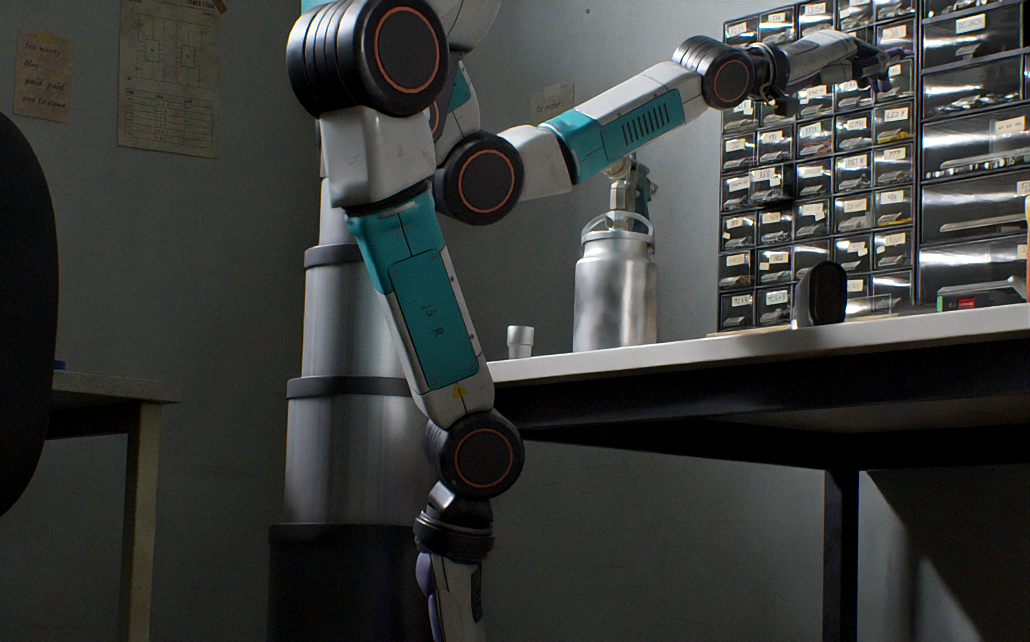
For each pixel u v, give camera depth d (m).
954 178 2.799
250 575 4.248
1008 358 2.166
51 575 3.994
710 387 2.468
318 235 4.384
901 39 2.956
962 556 3.117
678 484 3.556
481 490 1.840
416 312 1.809
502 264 3.946
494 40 4.029
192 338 4.211
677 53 2.576
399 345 1.834
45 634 3.978
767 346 2.358
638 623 3.591
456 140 2.397
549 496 3.787
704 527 3.502
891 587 3.207
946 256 2.860
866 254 2.981
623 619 3.619
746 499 3.440
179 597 4.150
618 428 2.940
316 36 1.787
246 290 4.292
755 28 3.163
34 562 3.976
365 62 1.753
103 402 3.382
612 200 2.748
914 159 2.852
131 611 3.302
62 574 4.008
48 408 2.453
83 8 4.123
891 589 3.206
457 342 1.821
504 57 4.003
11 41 4.028
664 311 3.621
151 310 4.161
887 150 2.886
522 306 3.892
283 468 4.312
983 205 2.913
